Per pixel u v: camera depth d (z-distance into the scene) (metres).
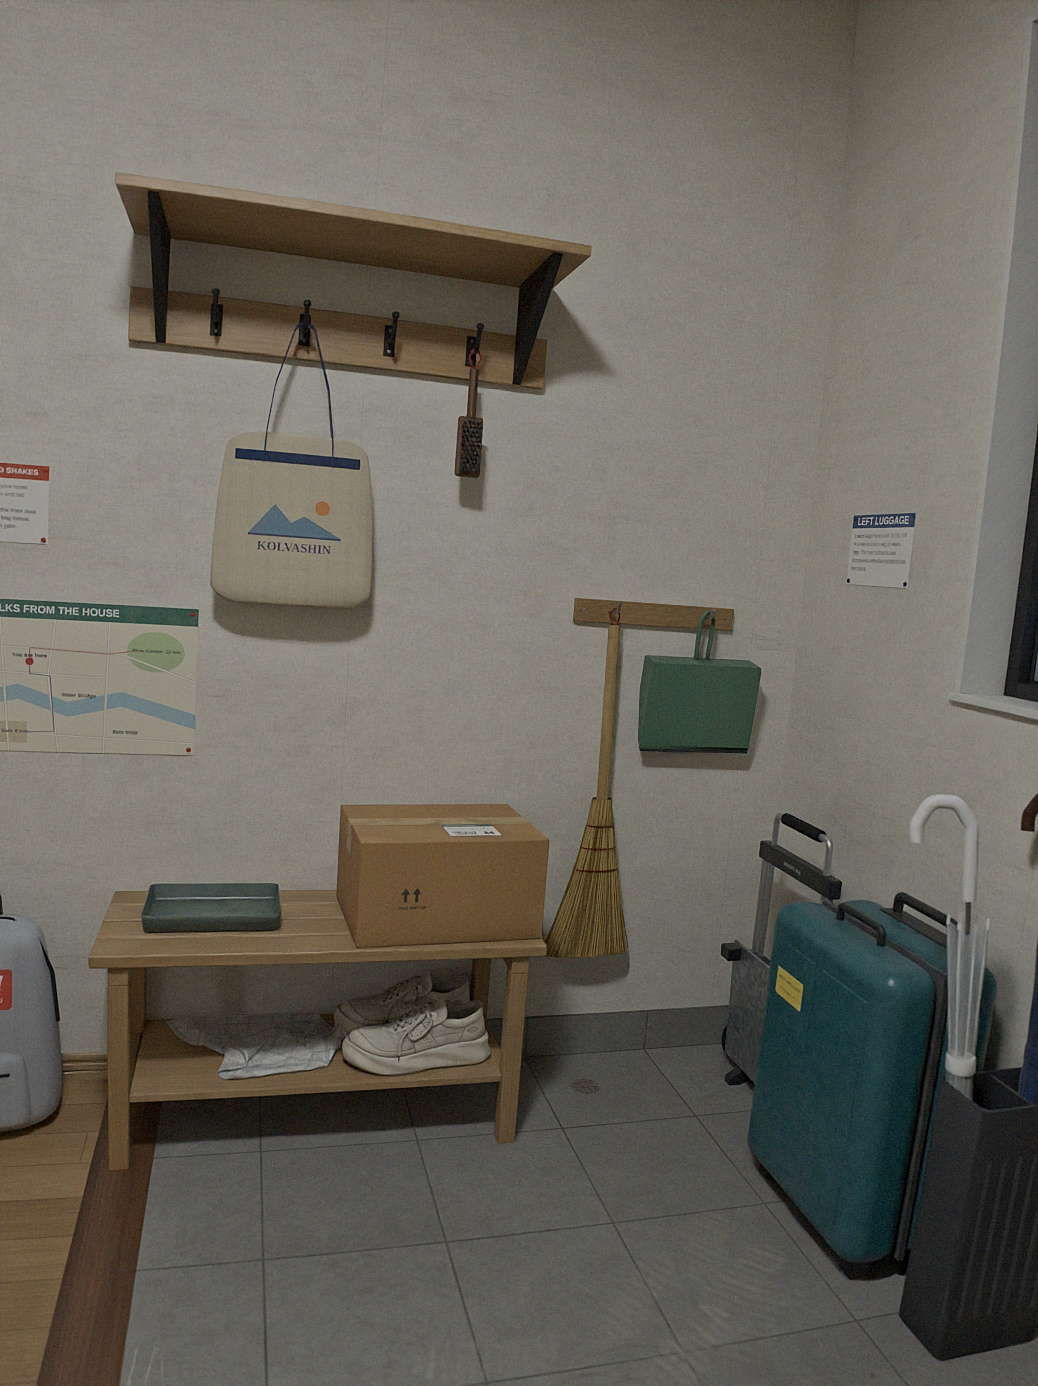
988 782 1.656
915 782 1.844
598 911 2.167
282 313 1.854
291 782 2.014
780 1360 1.383
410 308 1.934
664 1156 1.888
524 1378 1.322
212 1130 1.854
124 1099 1.685
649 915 2.279
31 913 1.916
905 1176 1.533
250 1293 1.440
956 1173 1.378
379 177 1.880
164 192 1.554
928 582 1.828
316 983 2.092
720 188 2.063
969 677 1.729
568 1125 1.974
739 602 2.219
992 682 1.744
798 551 2.240
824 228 2.139
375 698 2.034
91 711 1.889
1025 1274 1.405
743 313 2.119
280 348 1.863
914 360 1.884
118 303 1.793
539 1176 1.796
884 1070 1.483
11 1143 1.747
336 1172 1.759
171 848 1.970
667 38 1.984
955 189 1.772
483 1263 1.551
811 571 2.224
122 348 1.807
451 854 1.786
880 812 1.945
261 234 1.744
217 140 1.794
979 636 1.722
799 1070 1.675
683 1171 1.842
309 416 1.915
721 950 2.199
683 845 2.275
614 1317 1.451
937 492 1.810
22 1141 1.757
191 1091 1.728
